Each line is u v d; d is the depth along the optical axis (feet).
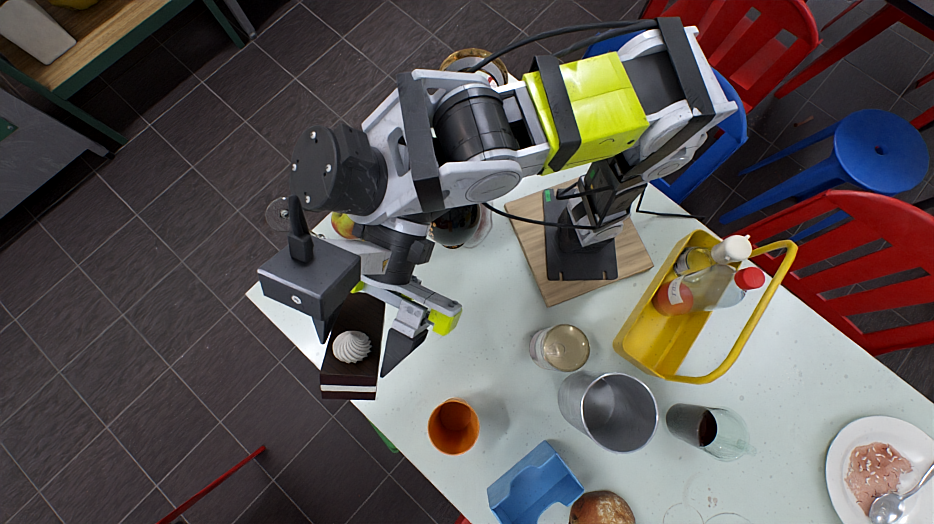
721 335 2.136
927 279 2.196
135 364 4.490
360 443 4.315
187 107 5.203
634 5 5.584
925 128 4.742
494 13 5.539
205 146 5.081
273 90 5.262
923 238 2.084
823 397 2.068
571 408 1.778
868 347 2.692
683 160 1.086
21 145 4.125
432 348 2.116
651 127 0.875
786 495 1.966
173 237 4.816
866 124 3.523
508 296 2.179
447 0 5.585
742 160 5.062
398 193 0.838
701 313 2.056
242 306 4.637
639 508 1.951
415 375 2.086
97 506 4.173
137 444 4.306
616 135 0.847
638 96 0.867
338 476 4.242
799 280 2.757
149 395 4.417
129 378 4.456
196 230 4.836
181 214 4.880
